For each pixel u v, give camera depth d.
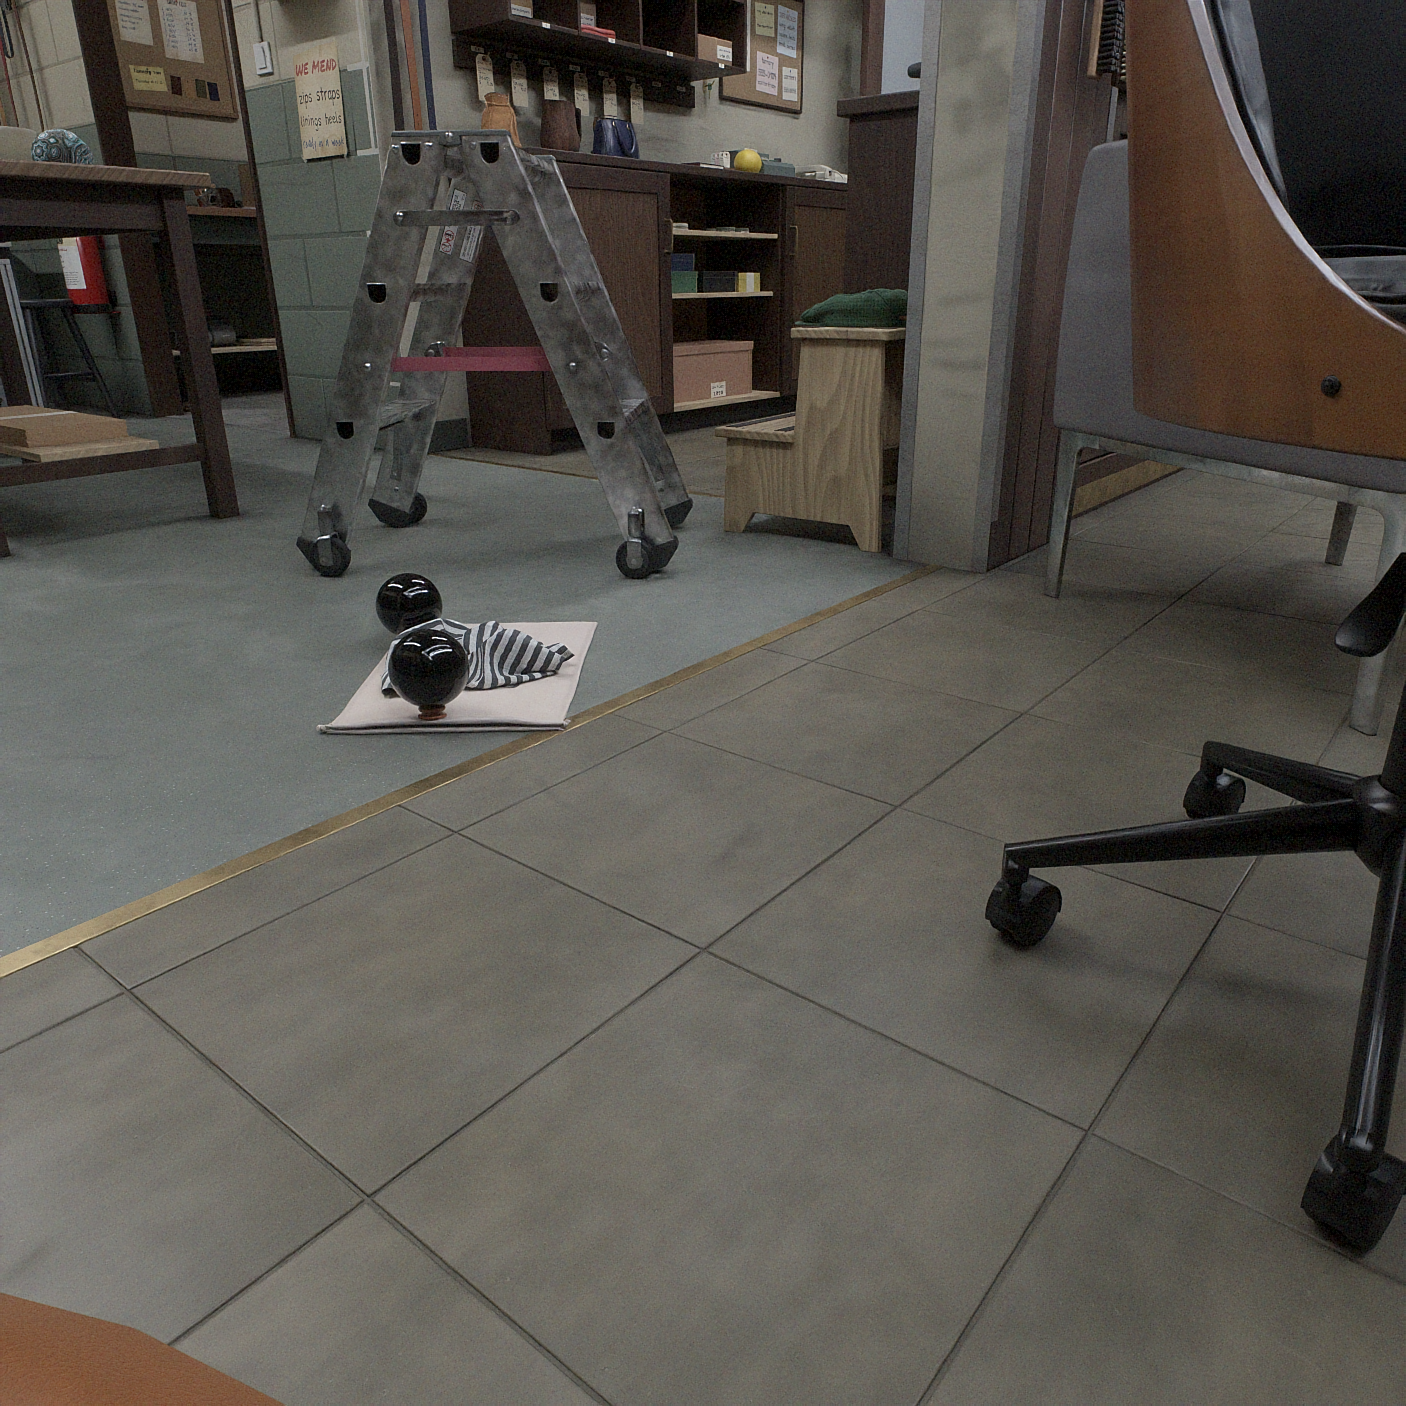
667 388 3.772
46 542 2.337
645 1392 0.541
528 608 1.837
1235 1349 0.560
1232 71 0.588
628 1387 0.544
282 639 1.688
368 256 1.864
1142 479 2.805
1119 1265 0.609
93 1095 0.743
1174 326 0.637
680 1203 0.652
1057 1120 0.713
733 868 1.022
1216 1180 0.665
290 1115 0.723
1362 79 0.780
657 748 1.285
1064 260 1.992
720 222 4.259
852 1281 0.600
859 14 4.798
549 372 3.329
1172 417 0.653
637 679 1.507
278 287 3.673
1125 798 1.153
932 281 1.928
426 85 3.165
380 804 1.149
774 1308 0.585
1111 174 1.580
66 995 0.847
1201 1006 0.823
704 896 0.976
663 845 1.064
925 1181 0.666
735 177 3.803
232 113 5.361
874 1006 0.827
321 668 1.560
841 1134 0.703
